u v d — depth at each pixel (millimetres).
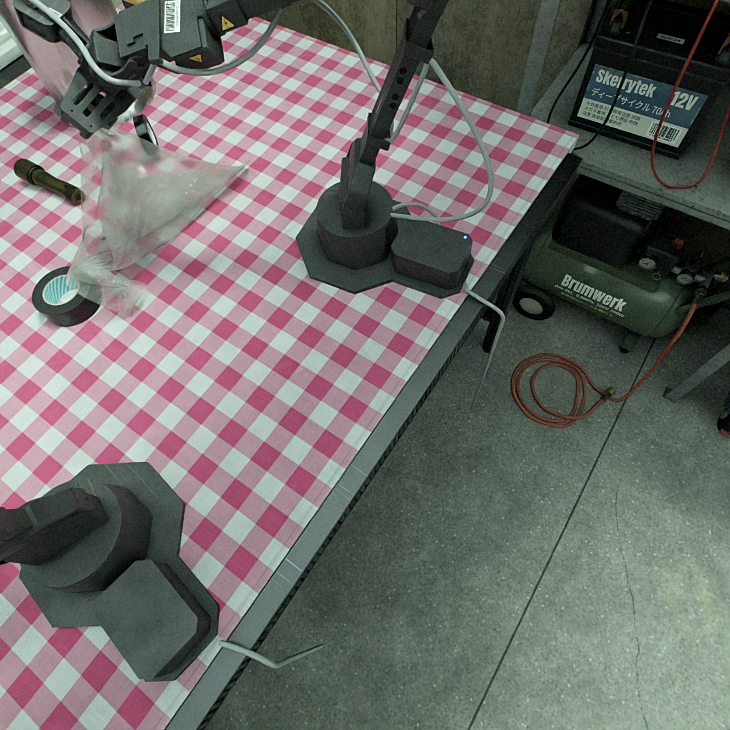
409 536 1440
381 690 1278
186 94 1066
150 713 572
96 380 769
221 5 506
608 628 1308
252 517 663
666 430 1532
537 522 1436
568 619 1323
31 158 1005
